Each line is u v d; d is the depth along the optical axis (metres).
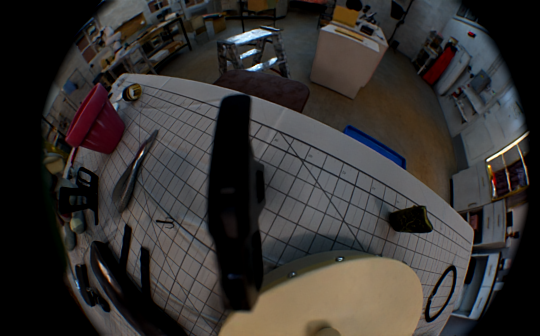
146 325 0.052
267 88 0.528
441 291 0.102
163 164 0.169
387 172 0.183
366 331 0.068
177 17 1.141
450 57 1.171
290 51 1.912
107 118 0.127
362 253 0.124
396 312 0.073
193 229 0.144
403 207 0.165
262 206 0.114
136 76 0.274
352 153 0.189
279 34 0.749
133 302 0.065
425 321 0.079
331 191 0.169
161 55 1.510
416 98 1.833
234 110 0.076
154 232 0.135
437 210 0.164
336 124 1.376
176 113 0.202
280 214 0.157
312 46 2.060
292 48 1.966
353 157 0.187
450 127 1.652
